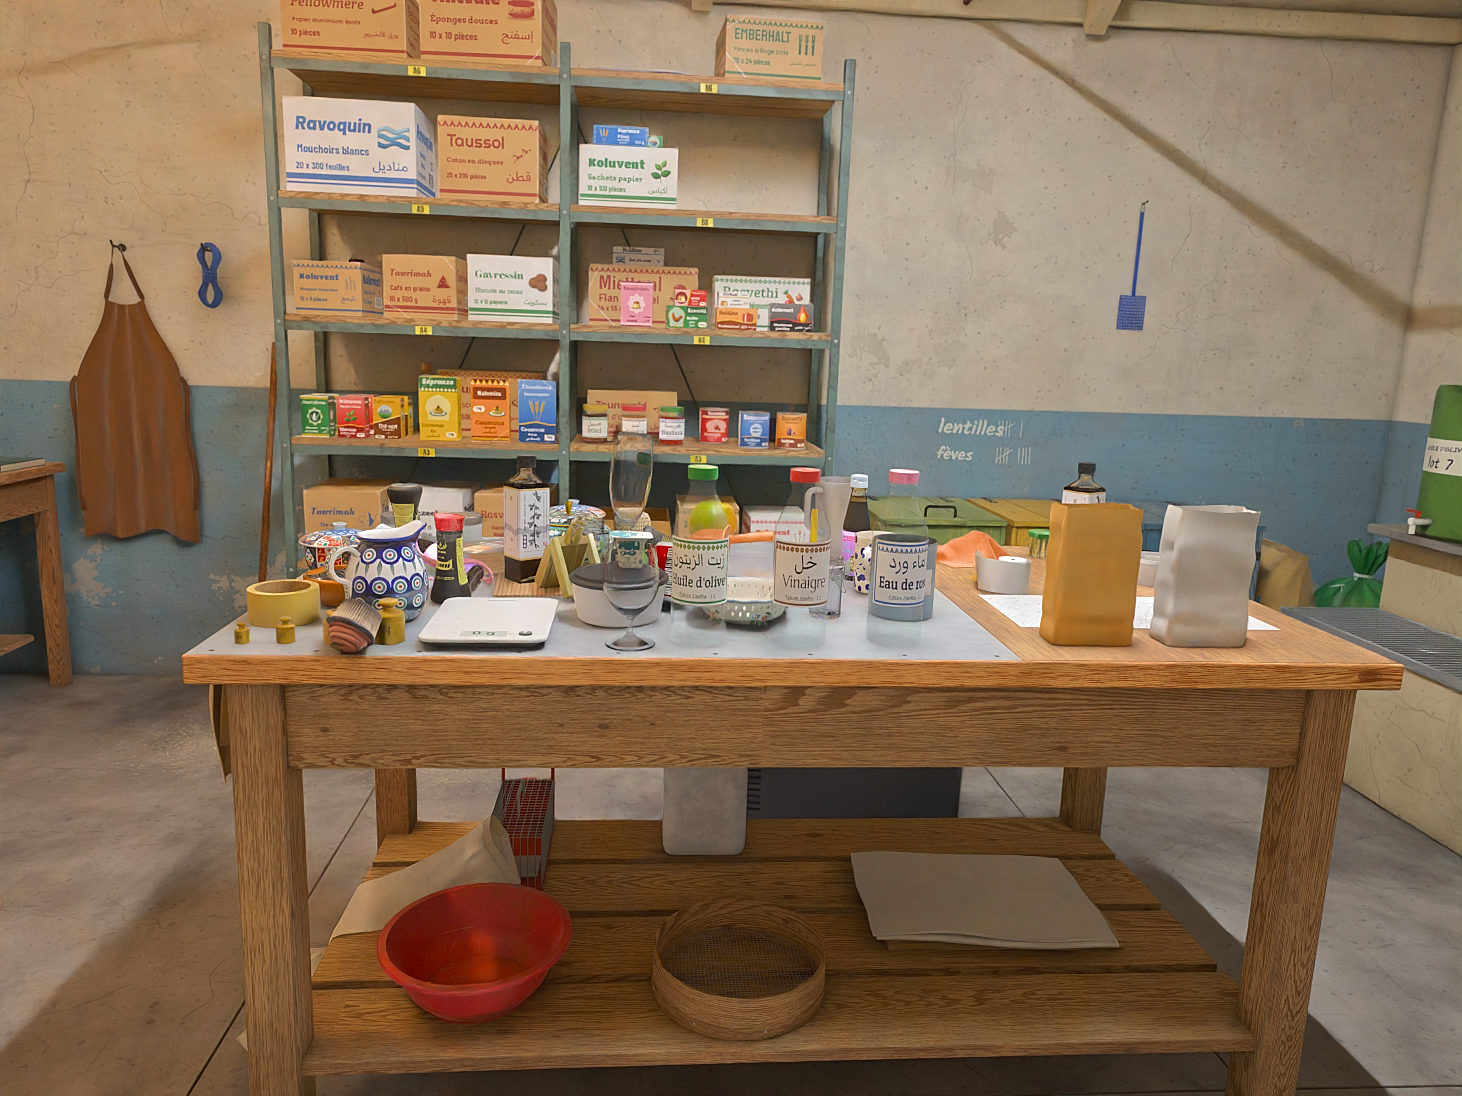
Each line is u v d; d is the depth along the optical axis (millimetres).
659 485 3695
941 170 3567
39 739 3075
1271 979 1533
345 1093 1686
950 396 3723
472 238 3482
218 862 2399
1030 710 1428
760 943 1762
